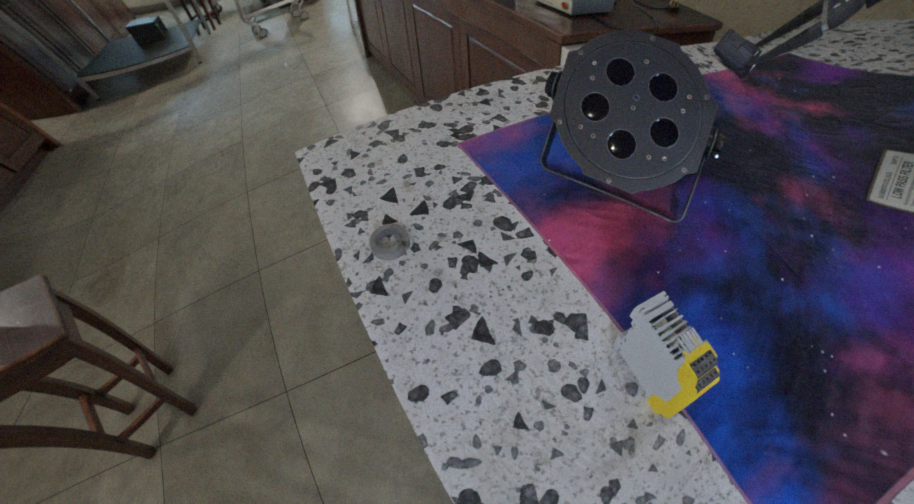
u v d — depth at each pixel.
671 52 0.375
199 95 2.826
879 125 0.648
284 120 2.321
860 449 0.303
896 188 0.523
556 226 0.498
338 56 2.875
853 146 0.609
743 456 0.312
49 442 0.830
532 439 0.350
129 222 1.891
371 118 2.227
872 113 0.678
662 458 0.326
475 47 1.274
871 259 0.440
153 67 3.579
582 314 0.424
